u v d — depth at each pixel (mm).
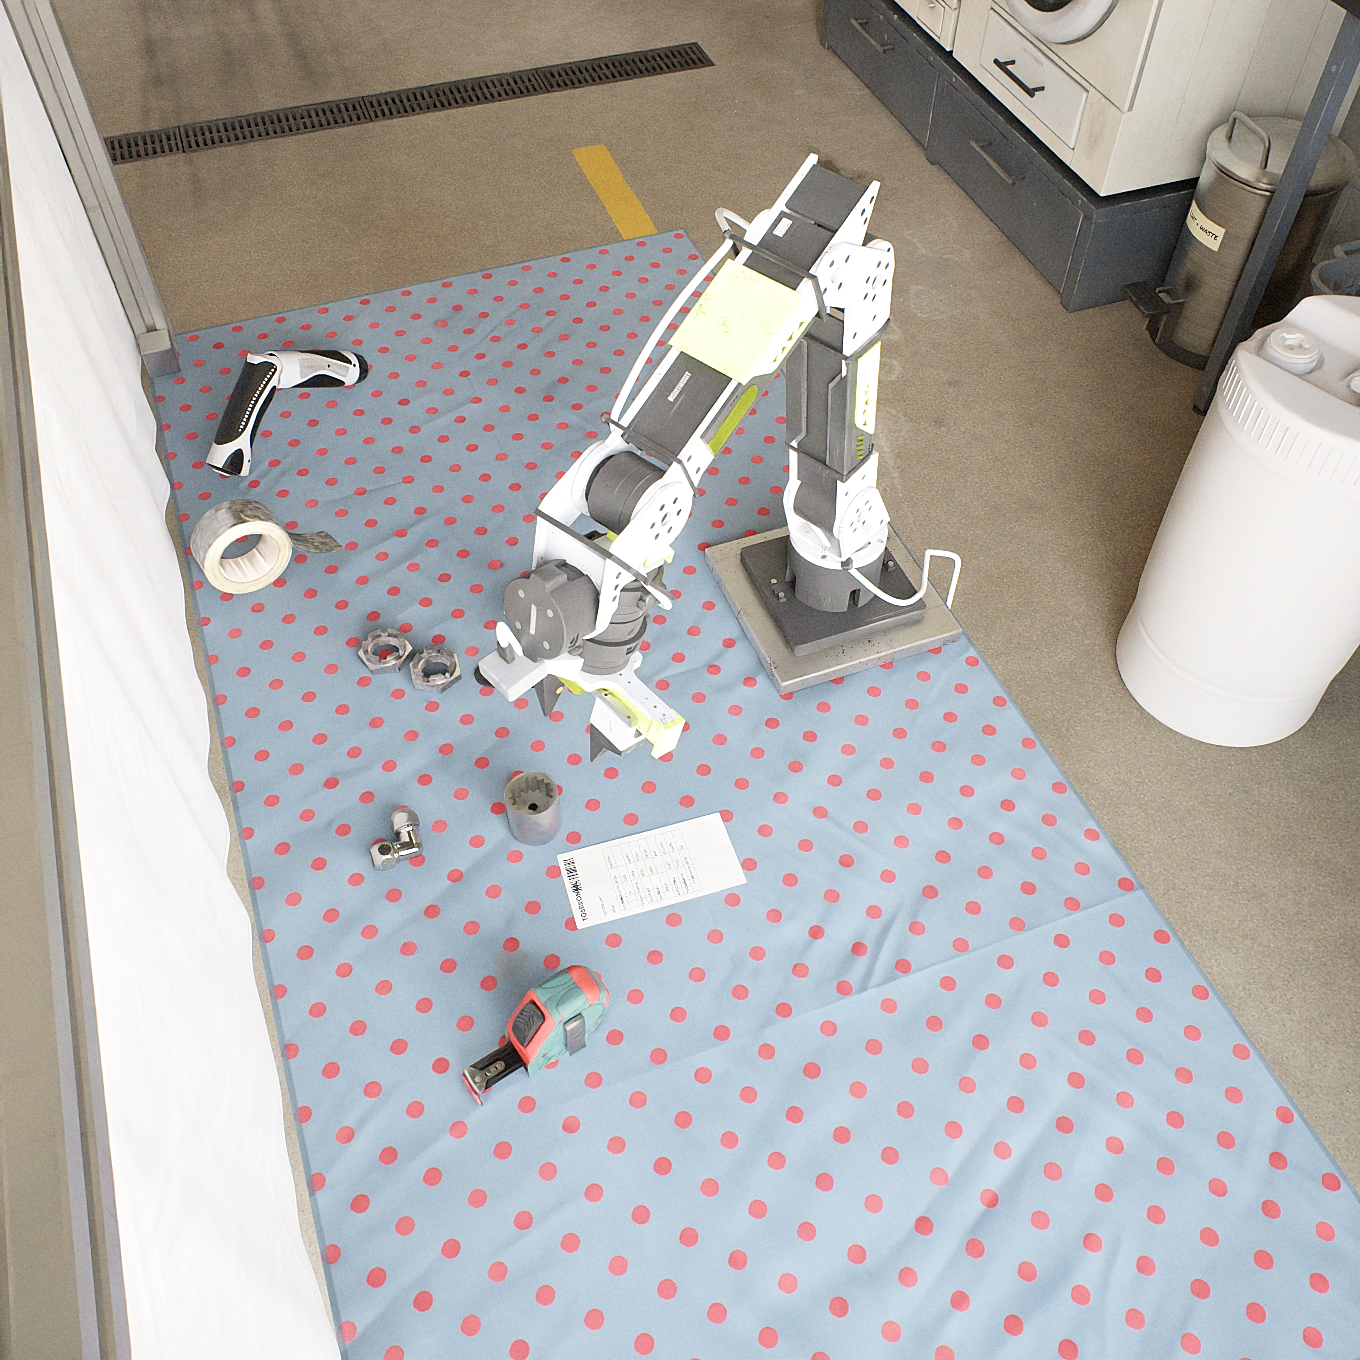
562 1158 945
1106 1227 916
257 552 1313
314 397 1501
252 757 1173
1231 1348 866
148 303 1494
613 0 3937
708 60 3693
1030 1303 884
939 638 1248
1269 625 1896
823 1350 864
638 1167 941
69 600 737
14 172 1051
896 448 2623
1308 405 1681
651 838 1119
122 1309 330
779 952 1051
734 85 3597
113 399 1243
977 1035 1007
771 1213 921
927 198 3227
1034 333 2872
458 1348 864
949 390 2743
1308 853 2016
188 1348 551
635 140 3402
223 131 3423
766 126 3452
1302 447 1680
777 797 1148
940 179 3285
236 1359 621
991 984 1034
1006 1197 928
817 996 1027
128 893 674
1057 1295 887
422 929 1063
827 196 890
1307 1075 1788
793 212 914
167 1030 678
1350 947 1913
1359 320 1803
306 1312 797
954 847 1116
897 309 2927
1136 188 2727
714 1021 1013
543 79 3616
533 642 900
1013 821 1133
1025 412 2697
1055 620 2325
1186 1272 897
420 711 1207
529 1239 909
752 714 1207
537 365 1541
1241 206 2514
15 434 512
